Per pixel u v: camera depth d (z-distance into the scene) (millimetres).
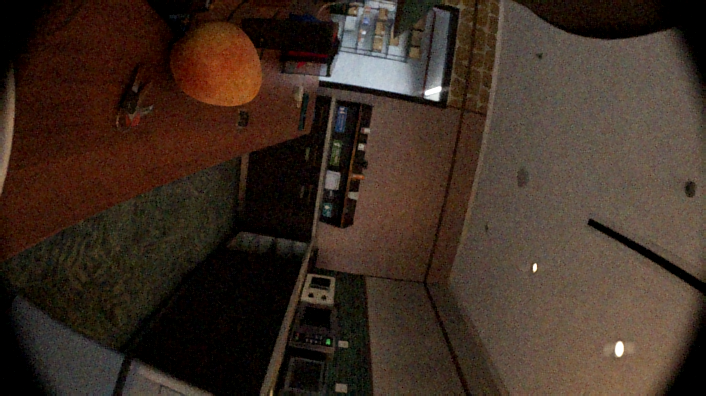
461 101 3753
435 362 2678
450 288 4173
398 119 3810
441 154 3904
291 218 3493
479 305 3273
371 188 4000
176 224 2101
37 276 780
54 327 630
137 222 1580
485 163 3784
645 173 1295
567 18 83
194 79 293
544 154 2484
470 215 4034
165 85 319
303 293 2619
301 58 810
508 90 3291
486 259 3350
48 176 164
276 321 2025
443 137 3856
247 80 324
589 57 1827
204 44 282
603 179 1690
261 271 2653
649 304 1107
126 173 277
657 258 1190
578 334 1641
